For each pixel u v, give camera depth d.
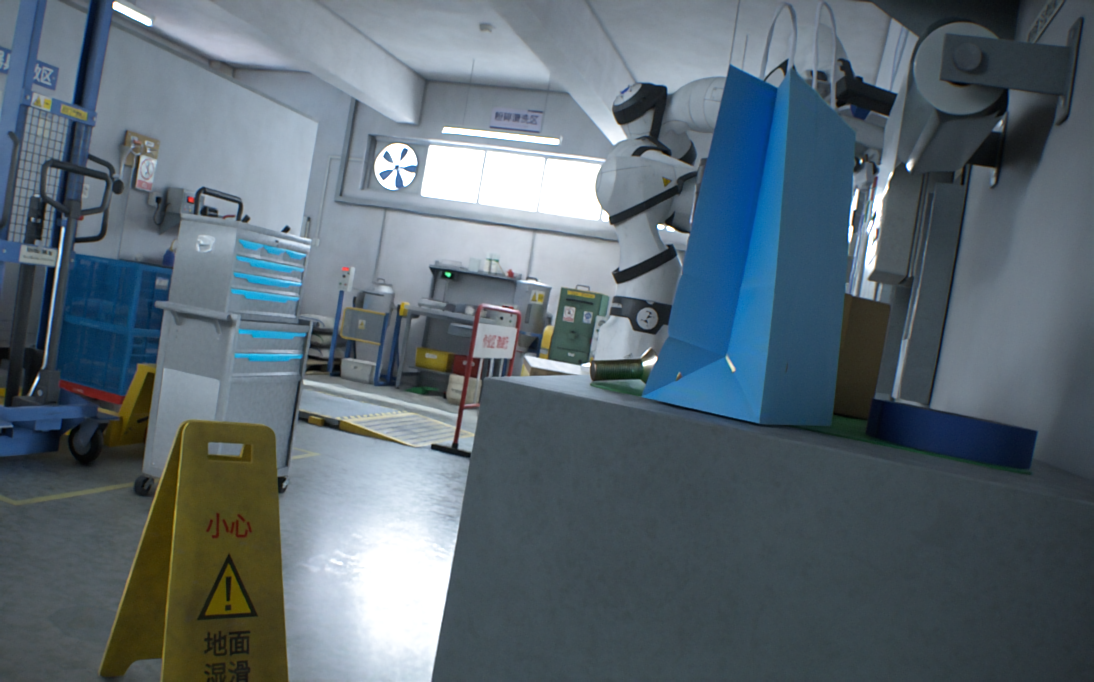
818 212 0.590
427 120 10.121
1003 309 1.019
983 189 1.289
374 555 3.383
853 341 0.835
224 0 6.684
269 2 7.200
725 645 0.496
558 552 0.530
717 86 1.742
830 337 0.630
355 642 2.501
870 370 0.840
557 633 0.531
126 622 1.967
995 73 0.881
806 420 0.605
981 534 0.447
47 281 3.874
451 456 5.936
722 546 0.496
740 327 0.563
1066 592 0.431
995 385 0.992
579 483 0.525
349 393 8.466
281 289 3.896
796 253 0.558
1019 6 1.191
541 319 9.101
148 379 4.335
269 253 3.748
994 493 0.444
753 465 0.490
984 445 0.550
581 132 9.497
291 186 7.498
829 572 0.475
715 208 0.568
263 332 3.691
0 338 5.020
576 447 0.525
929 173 1.631
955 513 0.452
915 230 1.647
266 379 3.776
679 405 0.569
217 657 1.818
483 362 9.533
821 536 0.477
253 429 1.919
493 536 0.544
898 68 4.087
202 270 3.533
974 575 0.448
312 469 4.744
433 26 8.030
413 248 10.205
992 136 1.192
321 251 10.622
